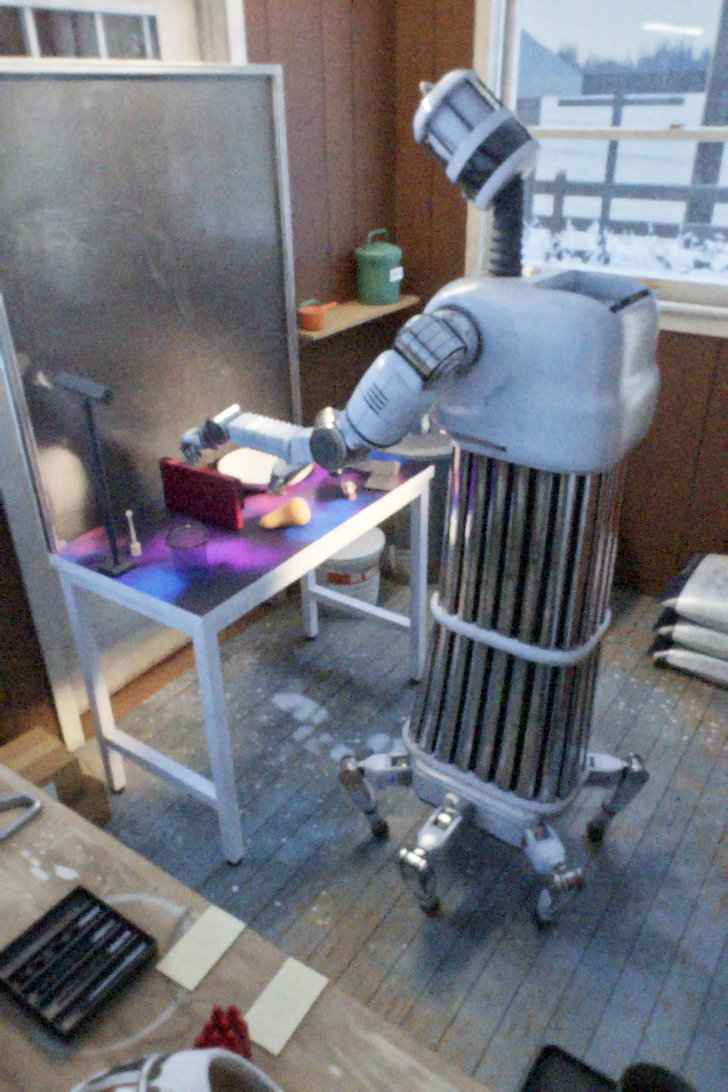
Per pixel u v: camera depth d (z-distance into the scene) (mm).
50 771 1994
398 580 3200
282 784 2282
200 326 2104
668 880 1990
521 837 1820
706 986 1757
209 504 1992
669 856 2052
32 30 1860
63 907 896
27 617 2165
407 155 2924
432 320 1332
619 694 2599
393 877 2008
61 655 2275
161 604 1716
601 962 1807
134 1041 775
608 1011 1712
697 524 2869
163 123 1851
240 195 2099
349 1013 795
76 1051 768
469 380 1435
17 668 2183
